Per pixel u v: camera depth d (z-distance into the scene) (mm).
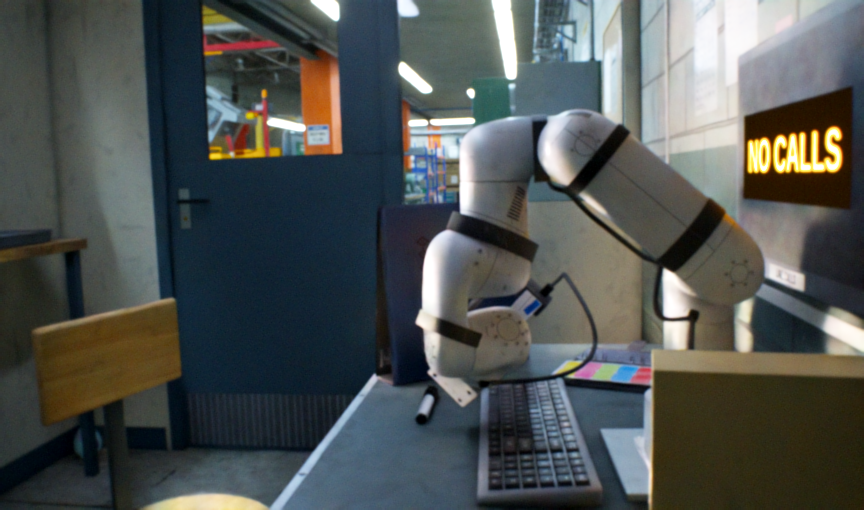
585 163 704
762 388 543
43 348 1114
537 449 875
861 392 522
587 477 781
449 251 804
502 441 928
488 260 806
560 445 881
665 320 773
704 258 703
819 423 533
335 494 818
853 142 672
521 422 976
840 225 707
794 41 816
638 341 1506
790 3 1088
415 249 1262
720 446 557
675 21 1946
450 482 841
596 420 1037
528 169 817
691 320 788
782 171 870
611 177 700
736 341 1430
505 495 770
